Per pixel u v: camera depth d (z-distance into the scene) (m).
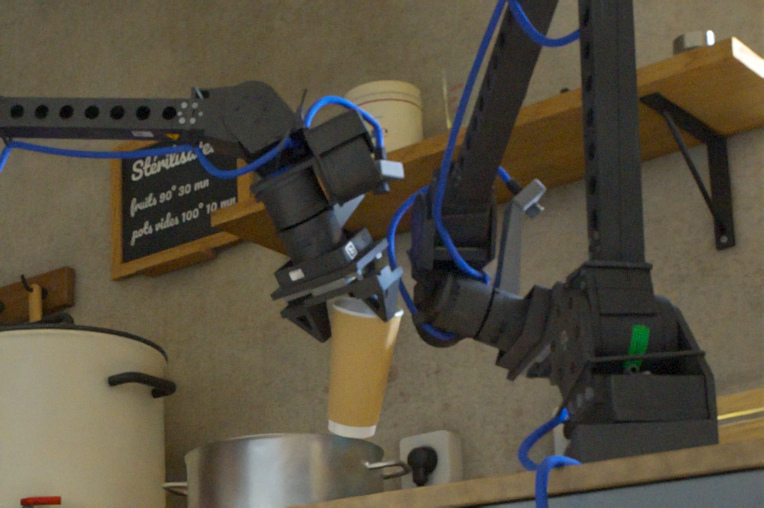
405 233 2.546
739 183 2.196
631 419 1.215
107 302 2.958
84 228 3.026
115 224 2.946
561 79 2.402
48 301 3.025
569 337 1.293
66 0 3.153
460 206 1.725
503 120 1.631
